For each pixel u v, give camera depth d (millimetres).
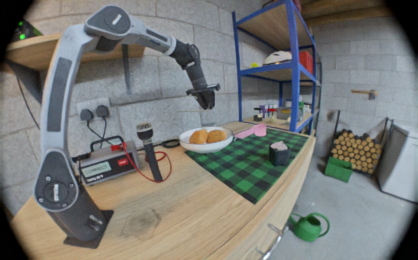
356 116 1144
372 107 919
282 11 499
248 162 362
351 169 1004
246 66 898
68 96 107
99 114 382
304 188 1165
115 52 337
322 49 1285
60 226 98
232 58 787
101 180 274
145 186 280
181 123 664
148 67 489
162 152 476
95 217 138
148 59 478
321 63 1336
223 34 692
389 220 370
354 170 1158
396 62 493
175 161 406
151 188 274
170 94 588
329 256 437
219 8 618
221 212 203
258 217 182
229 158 398
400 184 455
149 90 520
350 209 694
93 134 401
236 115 931
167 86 568
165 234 160
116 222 168
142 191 261
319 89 1511
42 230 92
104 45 151
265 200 215
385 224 371
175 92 602
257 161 361
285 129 656
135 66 452
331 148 1390
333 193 956
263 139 532
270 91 1209
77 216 109
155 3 404
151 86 521
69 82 104
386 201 530
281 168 308
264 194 230
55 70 84
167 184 290
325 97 1494
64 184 95
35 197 60
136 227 166
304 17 1200
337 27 963
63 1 164
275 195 224
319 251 503
